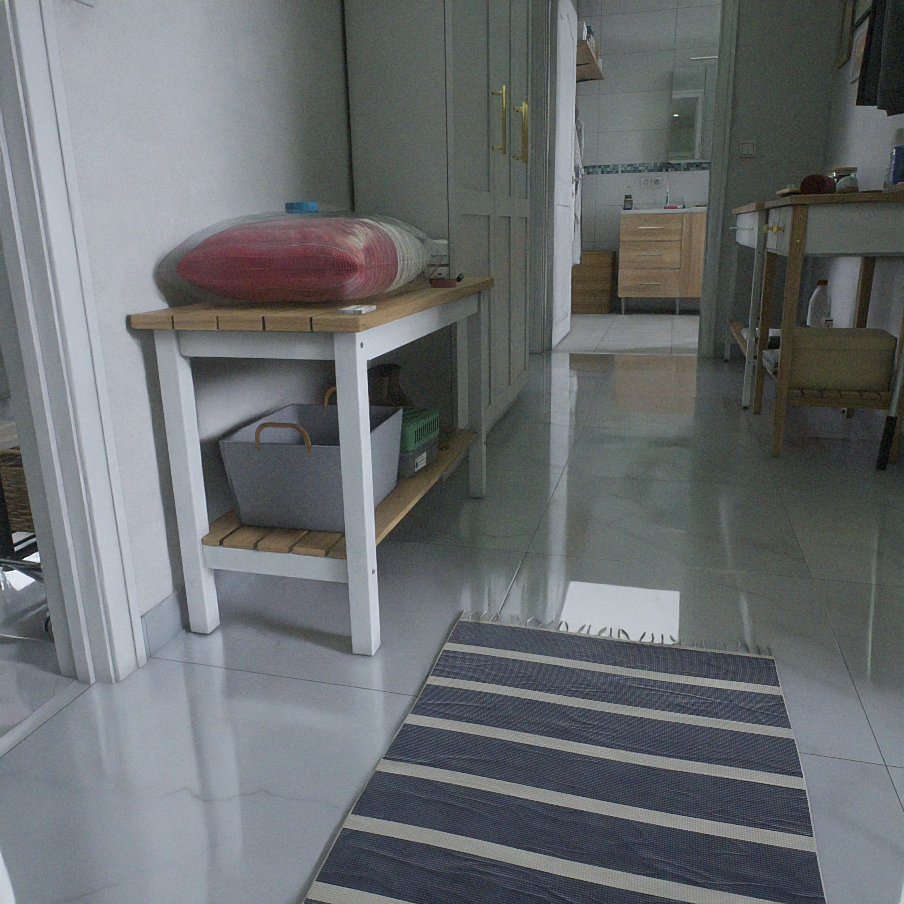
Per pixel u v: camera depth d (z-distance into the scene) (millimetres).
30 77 1051
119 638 1291
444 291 1607
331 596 1593
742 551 1770
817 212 2258
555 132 4379
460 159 2125
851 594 1555
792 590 1577
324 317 1176
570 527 1933
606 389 3563
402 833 956
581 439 2732
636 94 6450
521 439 2749
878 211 2216
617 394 3452
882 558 1718
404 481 1693
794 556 1738
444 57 1972
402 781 1045
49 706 1235
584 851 922
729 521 1950
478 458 2114
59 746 1141
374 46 2011
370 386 1906
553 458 2514
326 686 1277
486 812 987
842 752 1093
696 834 945
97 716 1210
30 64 1049
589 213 6805
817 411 3065
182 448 1347
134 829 978
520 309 3112
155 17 1310
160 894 881
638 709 1190
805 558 1726
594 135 6623
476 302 1984
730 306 4141
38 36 1060
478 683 1268
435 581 1651
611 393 3475
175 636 1447
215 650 1395
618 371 3999
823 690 1238
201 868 916
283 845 947
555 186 4486
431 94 2005
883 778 1040
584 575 1665
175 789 1047
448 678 1284
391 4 1972
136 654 1332
